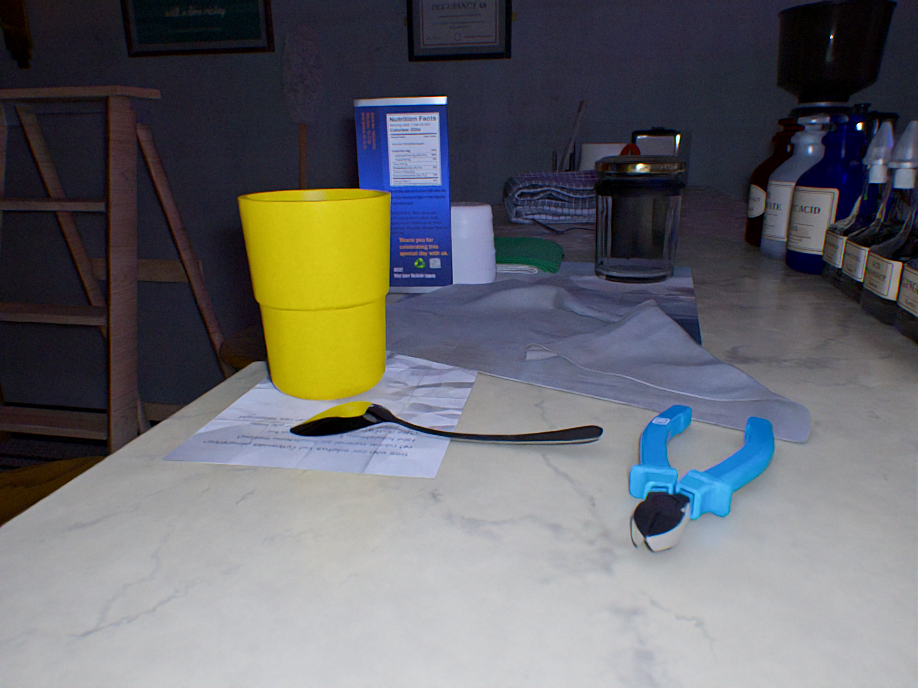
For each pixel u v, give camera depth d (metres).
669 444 0.311
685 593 0.210
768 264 0.728
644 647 0.188
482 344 0.458
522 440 0.308
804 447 0.306
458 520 0.252
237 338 1.387
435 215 0.590
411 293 0.613
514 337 0.473
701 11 1.684
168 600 0.210
